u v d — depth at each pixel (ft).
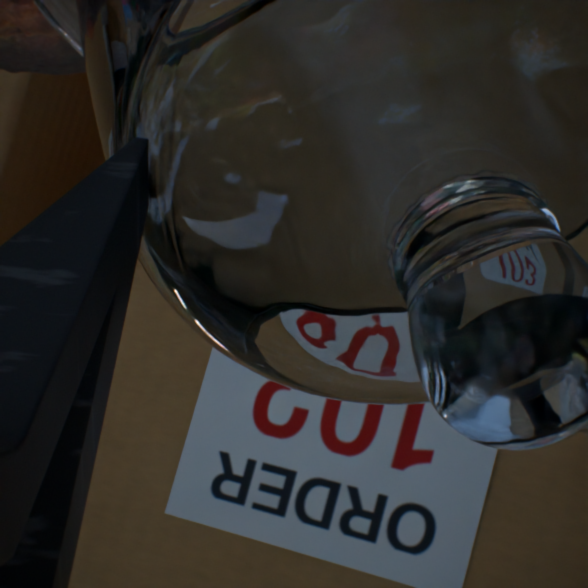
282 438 1.448
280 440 1.449
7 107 1.683
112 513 1.503
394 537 1.382
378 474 1.402
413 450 1.394
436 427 1.391
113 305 0.558
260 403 1.466
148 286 1.549
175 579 1.459
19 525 0.446
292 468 1.437
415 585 1.364
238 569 1.436
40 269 0.509
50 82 1.739
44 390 0.456
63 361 0.478
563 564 1.319
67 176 1.834
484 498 1.358
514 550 1.339
